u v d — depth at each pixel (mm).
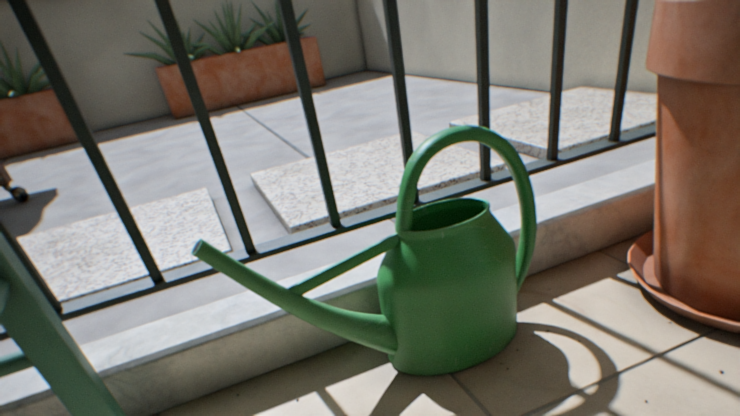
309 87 487
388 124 1675
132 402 542
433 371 536
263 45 2782
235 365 570
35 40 388
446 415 490
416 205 595
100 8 2453
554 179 994
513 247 513
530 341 568
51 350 395
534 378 515
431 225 542
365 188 1038
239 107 2606
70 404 424
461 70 2135
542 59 1665
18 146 2387
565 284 657
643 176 740
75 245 1025
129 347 556
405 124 546
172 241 953
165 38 2468
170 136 2185
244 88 2649
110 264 902
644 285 581
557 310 610
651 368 501
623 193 699
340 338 611
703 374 483
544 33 1615
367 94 2296
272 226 1023
